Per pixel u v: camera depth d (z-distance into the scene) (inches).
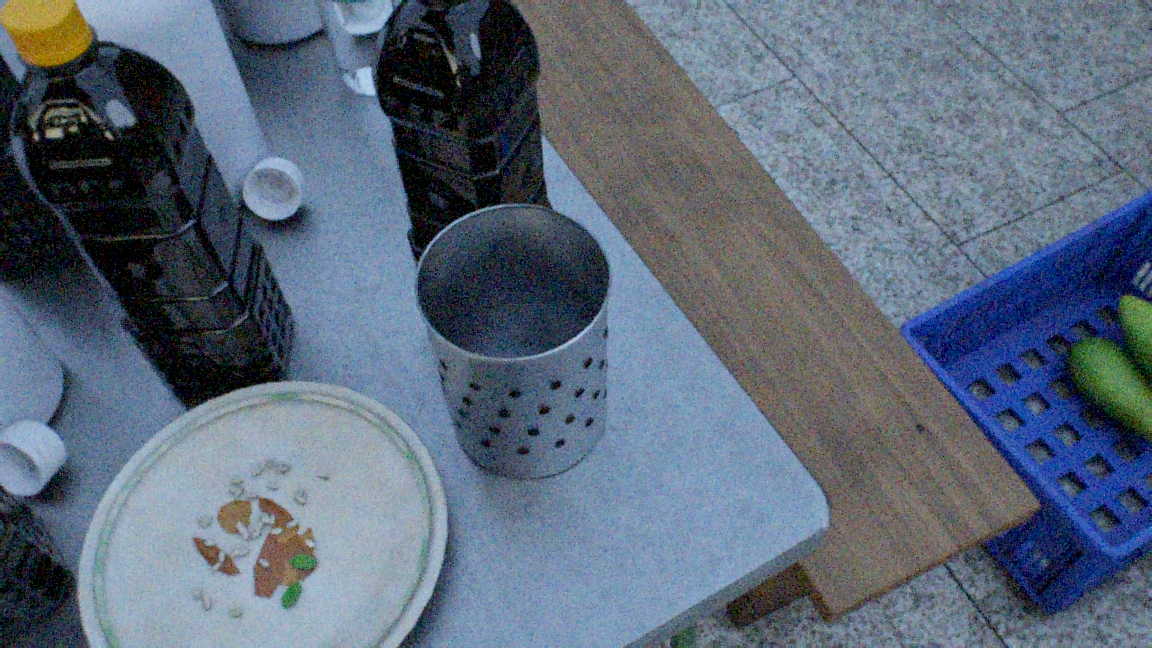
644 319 24.13
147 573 20.13
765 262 36.11
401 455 21.21
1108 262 48.09
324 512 20.95
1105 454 43.84
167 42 21.84
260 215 25.73
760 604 38.33
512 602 20.08
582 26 44.14
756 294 35.27
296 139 28.00
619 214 37.60
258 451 21.80
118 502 20.47
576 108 41.05
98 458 22.18
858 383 33.03
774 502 21.26
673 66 42.47
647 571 20.41
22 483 21.52
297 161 27.49
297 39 30.29
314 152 27.69
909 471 31.11
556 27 44.13
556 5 45.04
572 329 22.53
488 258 20.68
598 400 20.75
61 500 21.60
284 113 28.64
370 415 21.56
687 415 22.55
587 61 42.76
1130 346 43.73
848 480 30.97
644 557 20.59
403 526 20.51
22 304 24.76
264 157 26.55
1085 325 48.28
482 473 21.79
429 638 19.69
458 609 20.02
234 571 20.20
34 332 22.35
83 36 15.92
